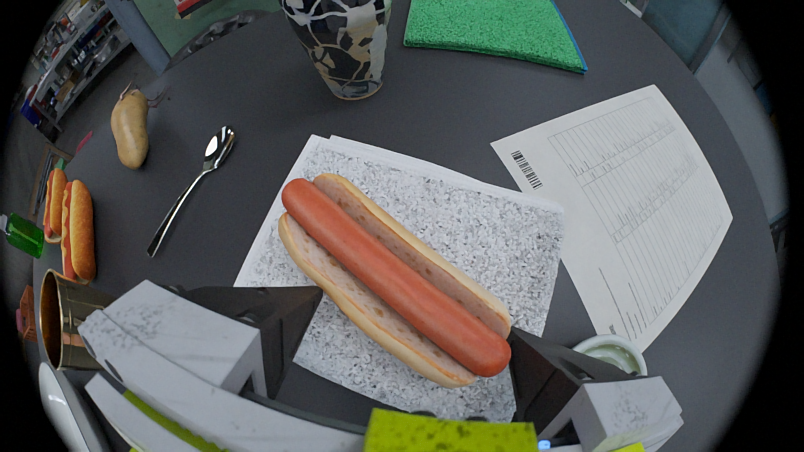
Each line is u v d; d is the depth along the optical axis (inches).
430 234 6.49
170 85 11.43
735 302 5.46
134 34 22.09
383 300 5.22
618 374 2.69
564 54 9.57
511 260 6.01
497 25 10.25
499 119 8.92
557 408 2.61
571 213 7.62
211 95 10.53
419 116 9.12
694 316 5.88
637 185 7.77
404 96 9.47
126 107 8.20
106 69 72.59
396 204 6.79
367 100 9.51
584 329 6.45
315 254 5.14
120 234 8.47
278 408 2.25
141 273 7.81
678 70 10.27
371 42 7.13
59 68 40.69
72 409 3.65
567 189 7.89
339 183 5.26
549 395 2.92
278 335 3.10
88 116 60.01
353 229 4.91
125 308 1.98
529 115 8.94
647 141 8.39
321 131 9.17
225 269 7.71
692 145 8.26
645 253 6.95
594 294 6.74
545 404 2.92
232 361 2.00
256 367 2.45
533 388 3.31
